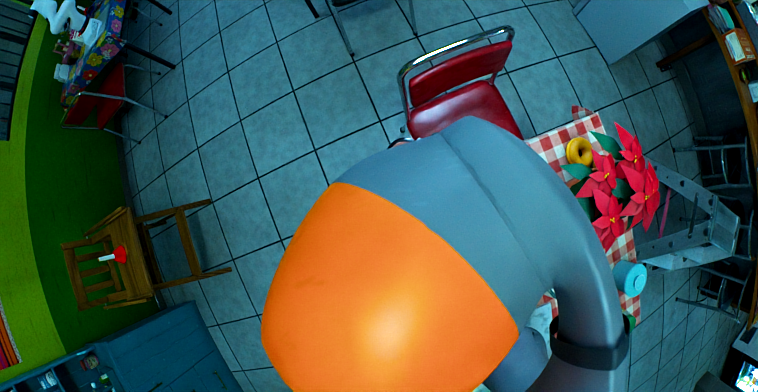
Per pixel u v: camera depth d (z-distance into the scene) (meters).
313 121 1.558
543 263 0.095
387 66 1.499
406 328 0.084
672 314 1.242
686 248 0.724
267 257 1.613
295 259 0.107
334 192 0.123
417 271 0.088
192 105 1.672
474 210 0.097
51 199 0.969
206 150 1.658
